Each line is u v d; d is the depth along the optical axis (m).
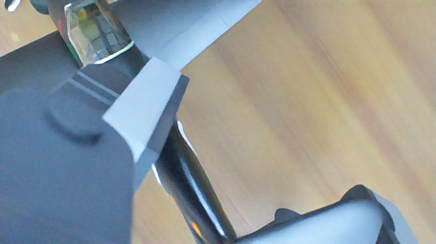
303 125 0.159
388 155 0.162
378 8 0.155
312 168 0.161
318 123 0.159
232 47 0.155
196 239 0.110
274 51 0.156
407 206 0.164
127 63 0.101
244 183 0.161
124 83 0.080
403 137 0.161
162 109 0.066
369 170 0.162
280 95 0.157
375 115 0.160
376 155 0.161
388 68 0.158
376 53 0.157
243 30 0.154
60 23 0.116
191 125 0.157
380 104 0.159
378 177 0.162
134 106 0.062
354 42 0.156
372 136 0.161
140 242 0.162
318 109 0.159
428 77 0.159
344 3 0.155
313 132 0.159
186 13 0.124
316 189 0.162
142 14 0.126
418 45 0.157
